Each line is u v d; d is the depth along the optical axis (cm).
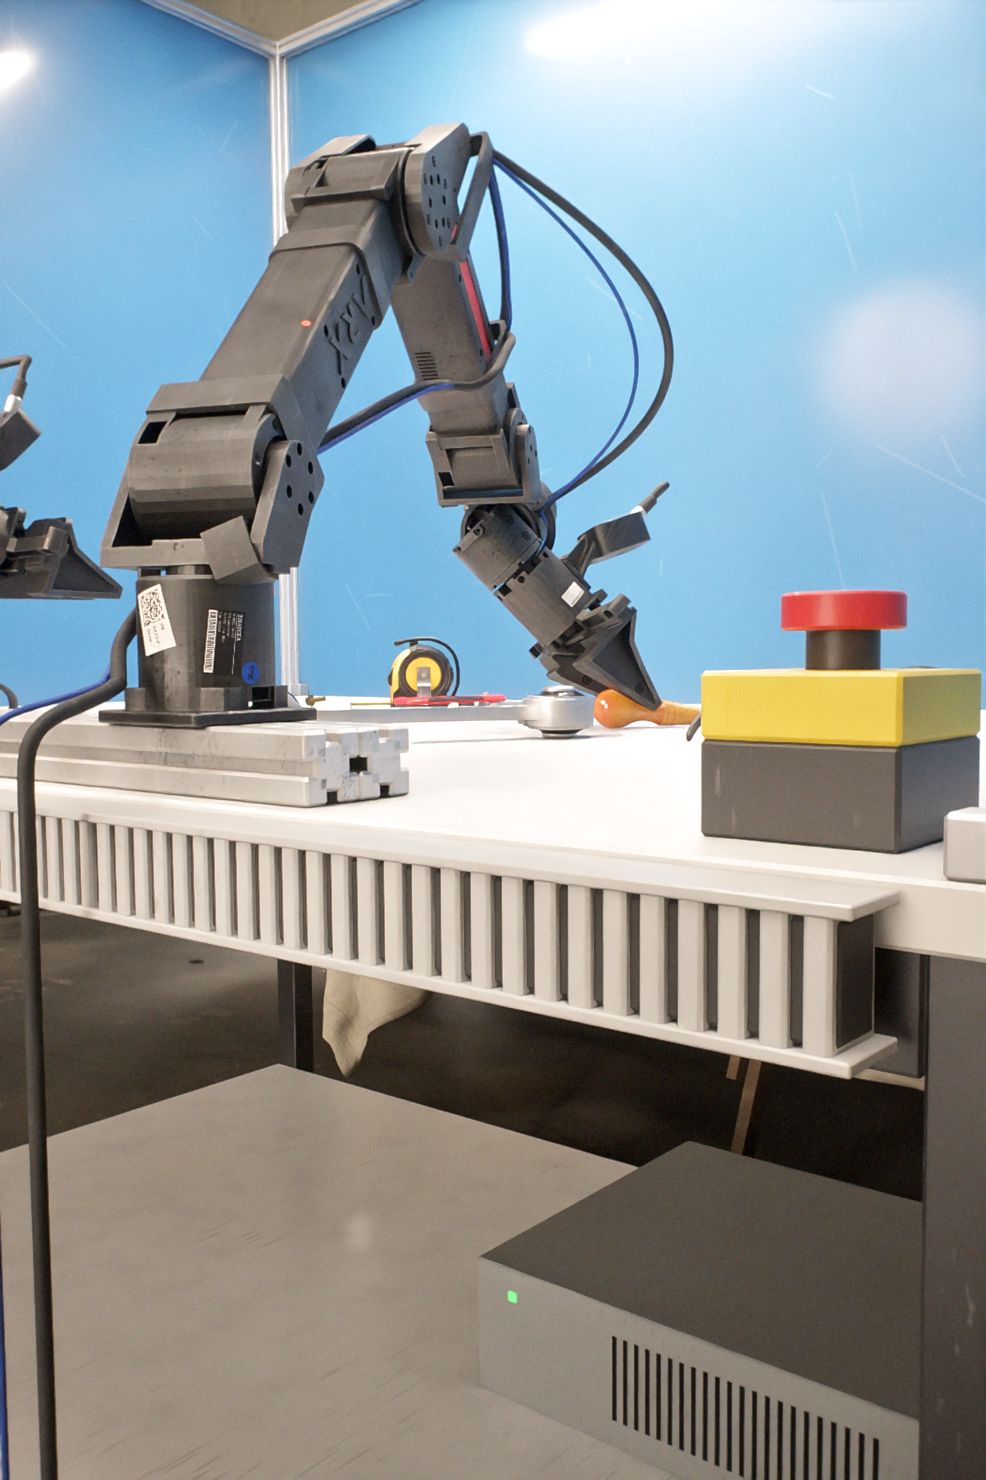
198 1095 183.6
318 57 186.1
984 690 132.1
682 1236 112.8
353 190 73.0
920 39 132.1
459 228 79.9
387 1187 151.4
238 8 501.8
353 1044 232.2
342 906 44.4
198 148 181.0
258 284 68.6
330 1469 99.0
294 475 59.2
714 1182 124.2
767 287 144.4
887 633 138.1
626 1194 121.6
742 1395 93.7
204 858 49.1
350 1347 116.5
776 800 41.2
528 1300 106.0
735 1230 113.9
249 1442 102.5
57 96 164.3
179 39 177.9
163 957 369.5
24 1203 147.7
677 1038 36.1
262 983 339.4
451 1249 135.5
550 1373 105.0
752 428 146.6
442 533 176.8
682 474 152.7
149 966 358.9
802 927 33.9
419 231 75.2
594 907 38.1
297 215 76.2
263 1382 111.0
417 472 179.0
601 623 99.4
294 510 59.3
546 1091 254.0
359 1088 186.1
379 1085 258.3
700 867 38.7
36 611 164.9
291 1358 114.7
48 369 164.9
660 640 156.0
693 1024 35.8
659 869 38.4
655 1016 36.6
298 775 52.4
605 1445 101.8
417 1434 103.4
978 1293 35.3
